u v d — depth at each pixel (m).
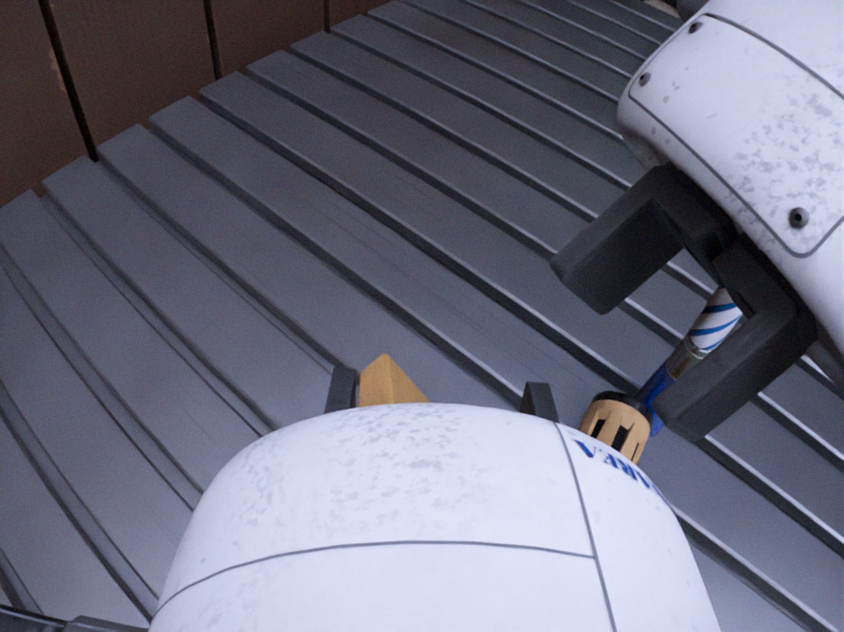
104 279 0.333
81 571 0.238
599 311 0.110
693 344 0.240
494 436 0.075
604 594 0.056
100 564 0.241
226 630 0.053
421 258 0.356
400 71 0.474
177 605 0.060
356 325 0.326
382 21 0.534
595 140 0.437
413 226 0.371
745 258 0.079
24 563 0.236
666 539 0.069
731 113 0.070
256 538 0.063
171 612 0.060
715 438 0.298
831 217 0.061
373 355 0.315
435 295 0.341
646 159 0.108
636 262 0.103
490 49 0.506
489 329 0.330
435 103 0.450
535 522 0.062
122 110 0.459
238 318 0.323
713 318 0.224
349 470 0.069
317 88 0.454
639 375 0.318
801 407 0.311
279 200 0.378
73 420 0.281
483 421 0.078
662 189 0.090
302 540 0.061
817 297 0.064
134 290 0.342
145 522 0.255
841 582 0.251
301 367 0.308
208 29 0.487
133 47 0.430
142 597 0.246
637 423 0.267
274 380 0.303
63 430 0.277
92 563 0.241
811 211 0.063
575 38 0.534
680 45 0.083
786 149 0.065
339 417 0.080
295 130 0.421
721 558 0.269
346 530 0.061
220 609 0.056
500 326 0.331
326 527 0.062
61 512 0.253
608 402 0.274
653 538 0.067
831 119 0.061
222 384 0.313
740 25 0.074
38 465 0.277
